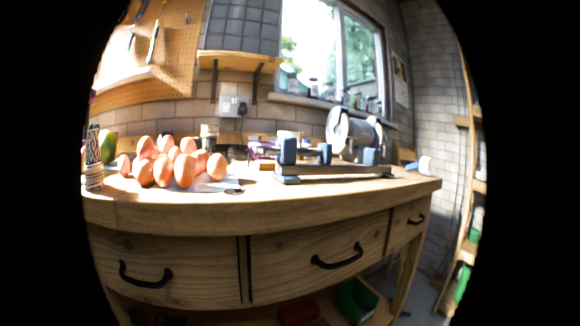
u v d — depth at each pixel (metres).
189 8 0.663
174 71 0.705
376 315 0.778
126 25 0.474
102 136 0.358
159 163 0.256
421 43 1.197
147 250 0.233
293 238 0.339
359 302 0.887
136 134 0.675
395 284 1.245
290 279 0.350
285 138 0.368
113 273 0.191
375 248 0.451
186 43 0.703
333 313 0.863
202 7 0.694
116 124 0.600
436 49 1.010
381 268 1.554
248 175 0.434
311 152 0.409
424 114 1.358
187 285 0.269
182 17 0.659
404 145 1.465
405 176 0.573
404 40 1.384
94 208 0.146
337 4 1.095
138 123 0.673
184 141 0.372
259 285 0.325
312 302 0.881
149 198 0.213
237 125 0.893
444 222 1.109
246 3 0.670
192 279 0.273
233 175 0.418
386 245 0.483
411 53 1.380
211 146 0.651
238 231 0.261
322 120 1.071
